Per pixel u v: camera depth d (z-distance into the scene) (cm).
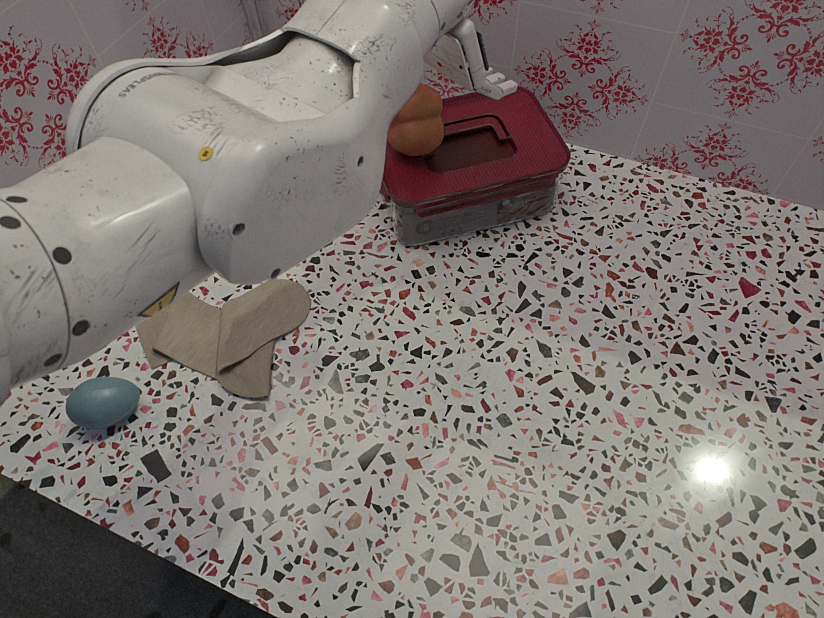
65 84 73.9
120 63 32.4
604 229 86.5
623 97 86.3
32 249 24.4
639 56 80.7
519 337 77.0
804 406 70.8
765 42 73.0
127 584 131.5
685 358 74.7
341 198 36.0
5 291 23.2
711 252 83.7
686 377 73.3
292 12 98.7
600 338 76.6
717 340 76.0
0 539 137.5
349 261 84.5
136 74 32.3
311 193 33.0
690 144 87.8
